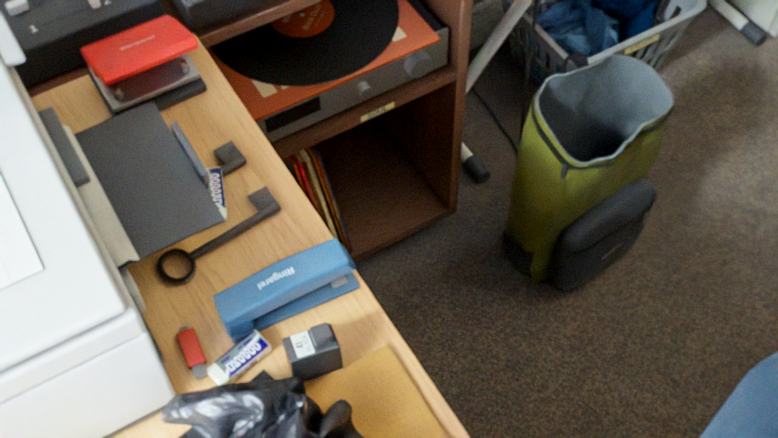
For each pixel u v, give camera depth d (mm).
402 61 1469
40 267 760
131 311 755
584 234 1656
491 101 2091
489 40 1930
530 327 1769
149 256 983
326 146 1933
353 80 1440
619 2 2022
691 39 2193
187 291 959
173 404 832
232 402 804
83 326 734
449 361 1731
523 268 1770
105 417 836
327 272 910
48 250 771
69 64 1149
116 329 752
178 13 1219
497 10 2128
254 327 926
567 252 1674
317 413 840
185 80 1095
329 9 1492
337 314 941
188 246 990
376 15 1483
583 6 2061
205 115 1093
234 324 901
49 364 738
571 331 1763
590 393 1692
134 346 782
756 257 1851
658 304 1794
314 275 906
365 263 1854
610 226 1680
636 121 1766
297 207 1017
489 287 1819
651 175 1969
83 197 930
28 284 753
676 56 2163
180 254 978
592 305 1794
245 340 910
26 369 729
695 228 1892
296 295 914
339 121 1482
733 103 2079
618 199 1677
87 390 791
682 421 1659
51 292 748
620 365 1722
